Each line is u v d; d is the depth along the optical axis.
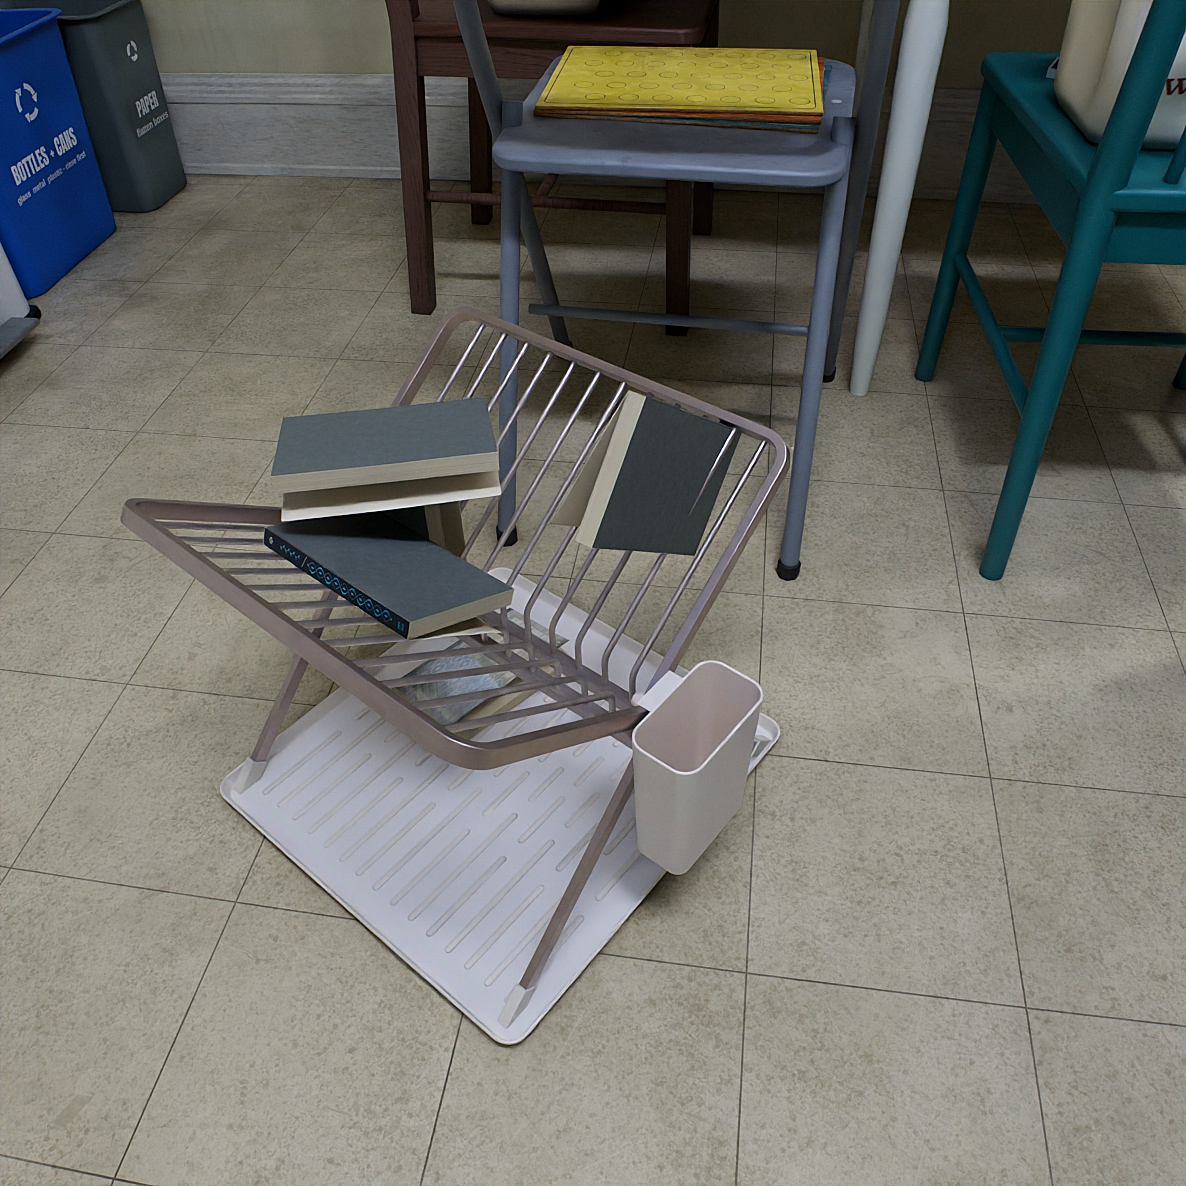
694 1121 0.729
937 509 1.243
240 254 1.840
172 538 0.660
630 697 0.755
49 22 1.663
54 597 1.163
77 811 0.942
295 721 1.018
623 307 1.648
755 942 0.831
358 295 1.704
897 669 1.050
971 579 1.149
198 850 0.908
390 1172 0.707
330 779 0.960
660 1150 0.715
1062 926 0.833
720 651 1.075
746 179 0.907
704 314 1.624
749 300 1.656
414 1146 0.720
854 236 1.114
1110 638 1.075
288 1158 0.715
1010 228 1.847
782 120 0.975
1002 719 0.997
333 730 1.004
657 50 1.143
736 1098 0.740
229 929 0.850
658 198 1.980
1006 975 0.803
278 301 1.697
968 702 1.015
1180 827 0.900
